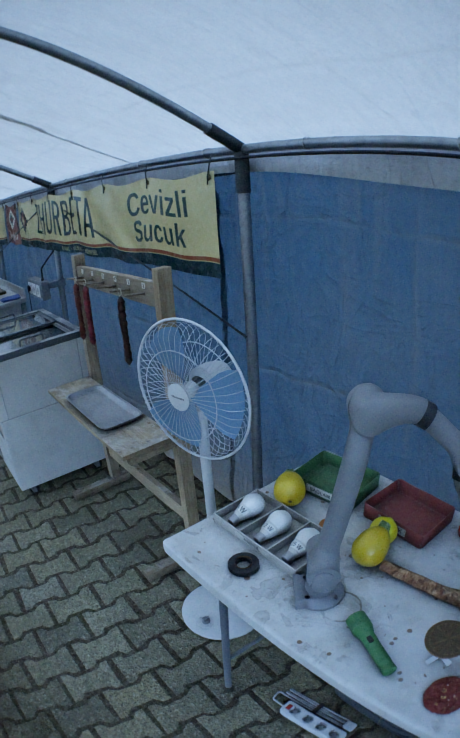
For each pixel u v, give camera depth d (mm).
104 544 2151
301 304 1632
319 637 829
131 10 725
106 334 2974
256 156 1398
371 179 1192
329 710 1240
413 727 580
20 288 3411
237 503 1236
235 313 1929
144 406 2870
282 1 596
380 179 1170
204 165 1707
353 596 922
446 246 1113
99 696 1335
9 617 1662
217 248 1691
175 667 1489
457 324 1179
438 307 1205
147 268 2146
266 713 1269
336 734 1121
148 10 720
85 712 1251
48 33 900
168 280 1590
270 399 1917
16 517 2328
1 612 1682
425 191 1106
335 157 1255
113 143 1816
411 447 1416
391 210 1220
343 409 1608
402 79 750
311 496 1270
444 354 1235
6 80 1241
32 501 2464
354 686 700
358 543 986
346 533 1117
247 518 1178
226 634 1230
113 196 2201
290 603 926
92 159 2119
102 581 1921
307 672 1430
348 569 1002
